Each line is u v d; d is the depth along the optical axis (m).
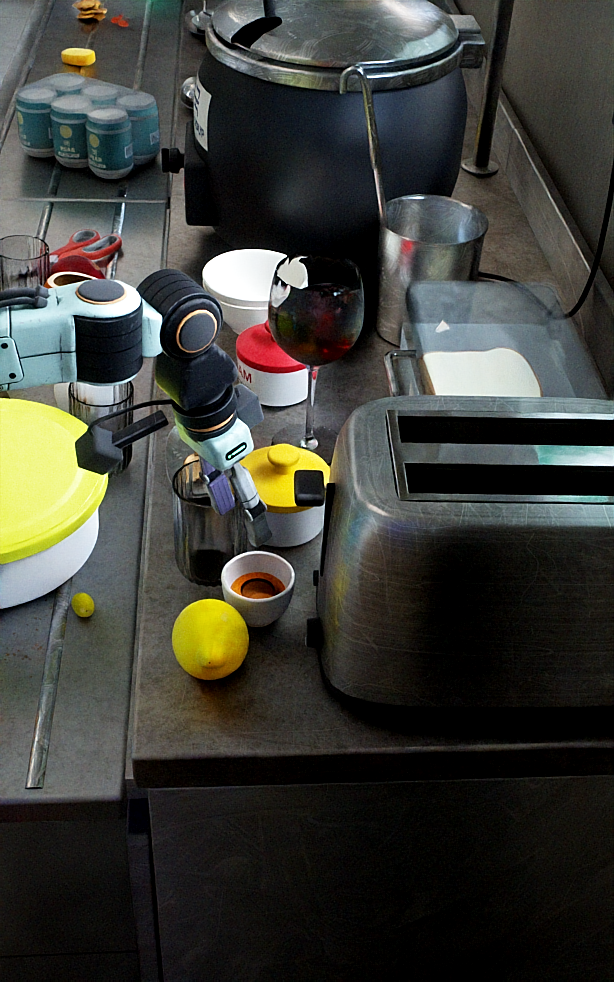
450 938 1.056
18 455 1.058
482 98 1.652
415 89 1.289
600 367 1.290
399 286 1.262
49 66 2.126
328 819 0.915
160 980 1.076
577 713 0.886
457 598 0.799
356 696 0.876
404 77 1.265
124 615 1.029
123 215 1.657
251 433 1.167
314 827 0.921
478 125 1.679
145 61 2.173
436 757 0.869
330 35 1.264
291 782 0.877
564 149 1.514
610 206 1.269
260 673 0.914
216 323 0.722
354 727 0.876
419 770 0.879
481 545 0.771
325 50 1.247
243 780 0.871
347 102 1.265
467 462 0.817
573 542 0.774
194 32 2.152
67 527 0.991
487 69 1.623
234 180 1.353
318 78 1.247
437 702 0.870
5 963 1.632
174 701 0.888
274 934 1.028
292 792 0.888
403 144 1.301
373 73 1.252
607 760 0.888
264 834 0.923
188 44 2.104
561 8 1.522
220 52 1.302
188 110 1.850
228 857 0.941
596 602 0.807
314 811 0.907
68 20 2.342
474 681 0.856
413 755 0.866
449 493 0.833
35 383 0.690
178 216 1.547
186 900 0.980
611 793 0.920
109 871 1.754
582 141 1.439
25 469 1.042
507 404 0.879
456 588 0.793
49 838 1.794
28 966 1.630
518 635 0.825
